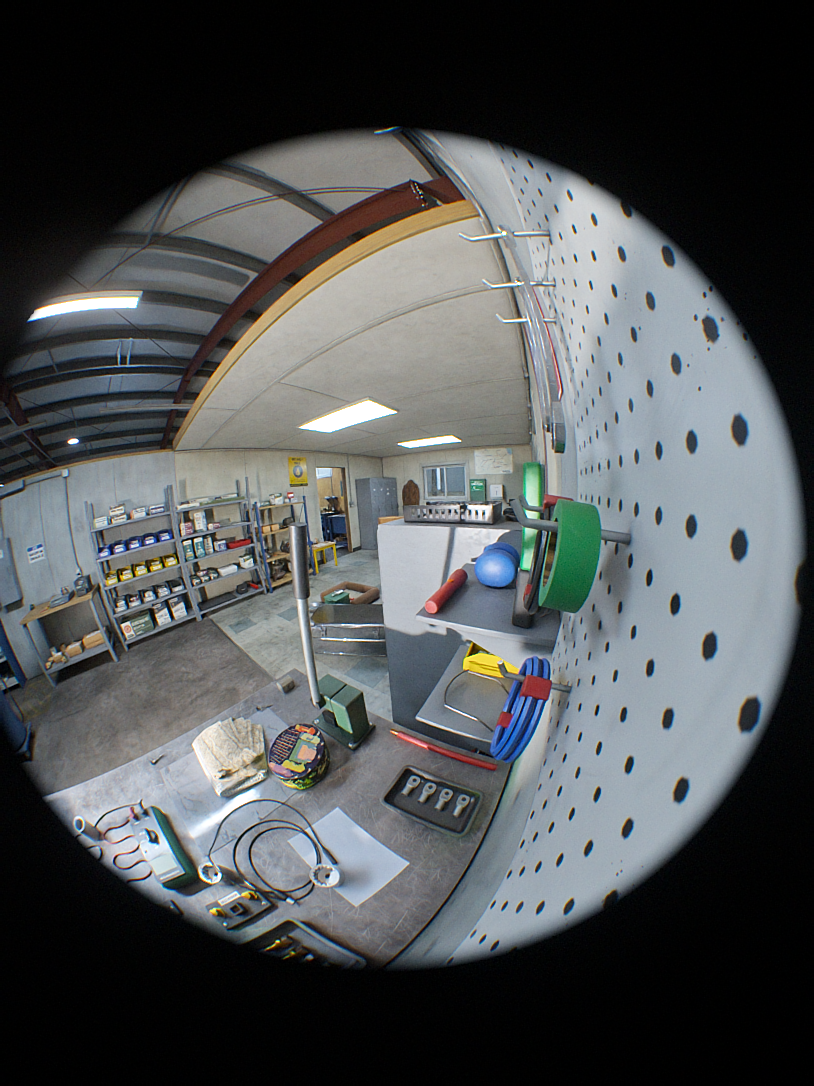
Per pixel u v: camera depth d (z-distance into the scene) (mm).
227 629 2535
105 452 4331
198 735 398
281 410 2165
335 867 146
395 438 4226
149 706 1142
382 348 1258
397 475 6552
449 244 397
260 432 2774
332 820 256
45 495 885
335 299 741
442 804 273
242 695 1532
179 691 1419
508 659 352
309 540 4278
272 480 3973
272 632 2513
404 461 6324
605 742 54
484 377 1658
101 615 1676
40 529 863
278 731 467
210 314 2049
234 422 2174
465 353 1296
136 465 2022
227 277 1388
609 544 112
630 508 81
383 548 919
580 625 158
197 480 2848
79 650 1120
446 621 398
